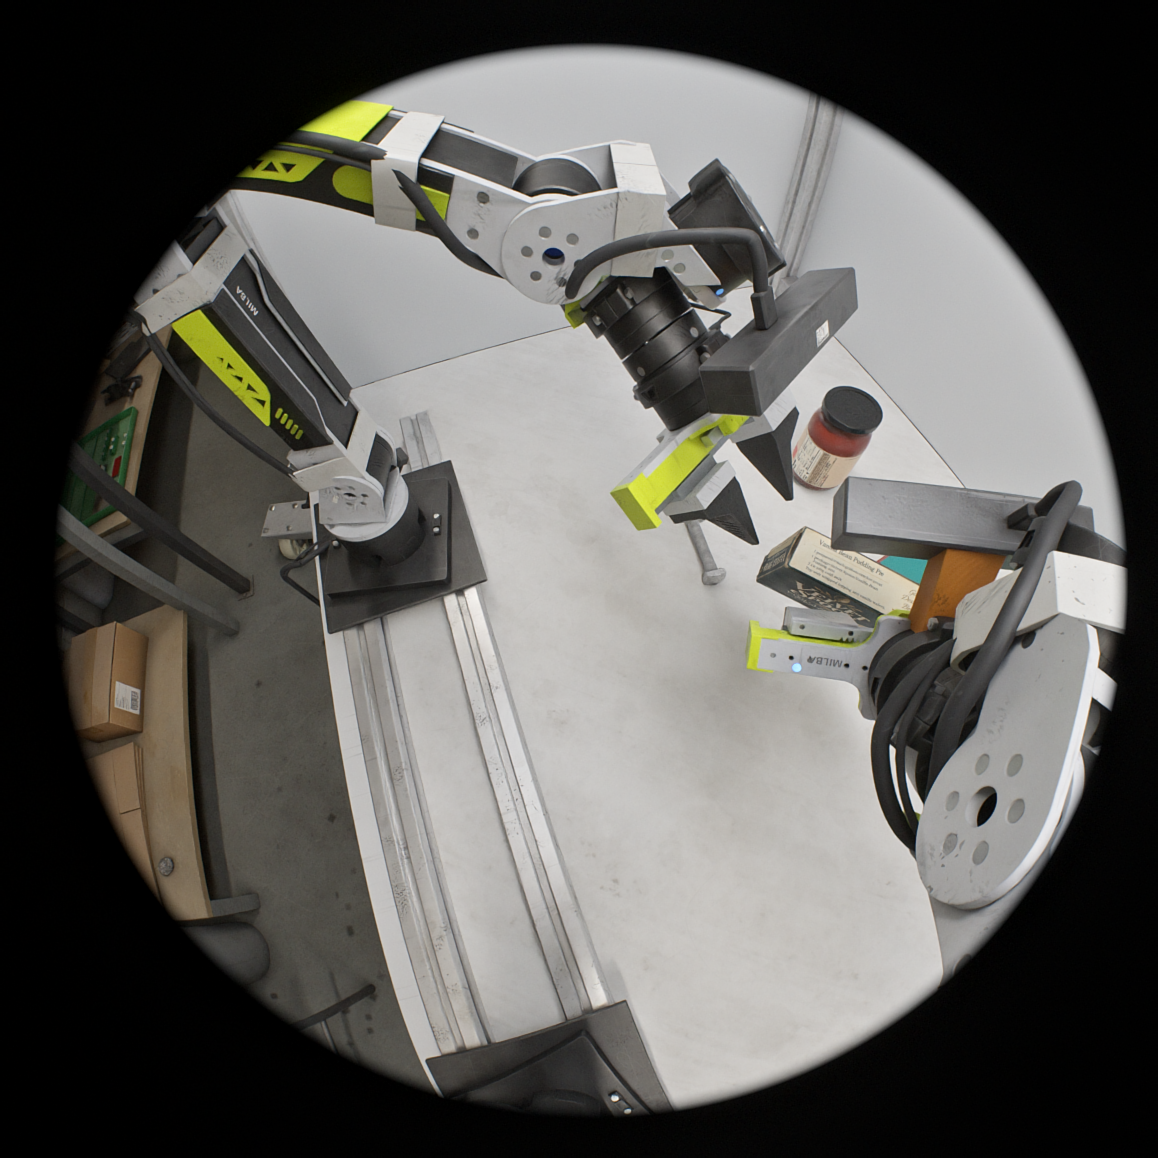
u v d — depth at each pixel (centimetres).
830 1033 36.0
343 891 110.2
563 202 20.2
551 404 70.1
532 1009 38.5
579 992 36.6
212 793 120.3
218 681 134.8
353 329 64.7
